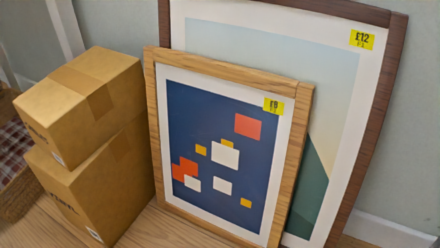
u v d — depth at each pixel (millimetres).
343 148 509
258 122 556
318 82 484
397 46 385
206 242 744
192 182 723
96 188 647
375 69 424
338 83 467
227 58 556
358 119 473
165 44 607
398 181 551
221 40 546
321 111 503
